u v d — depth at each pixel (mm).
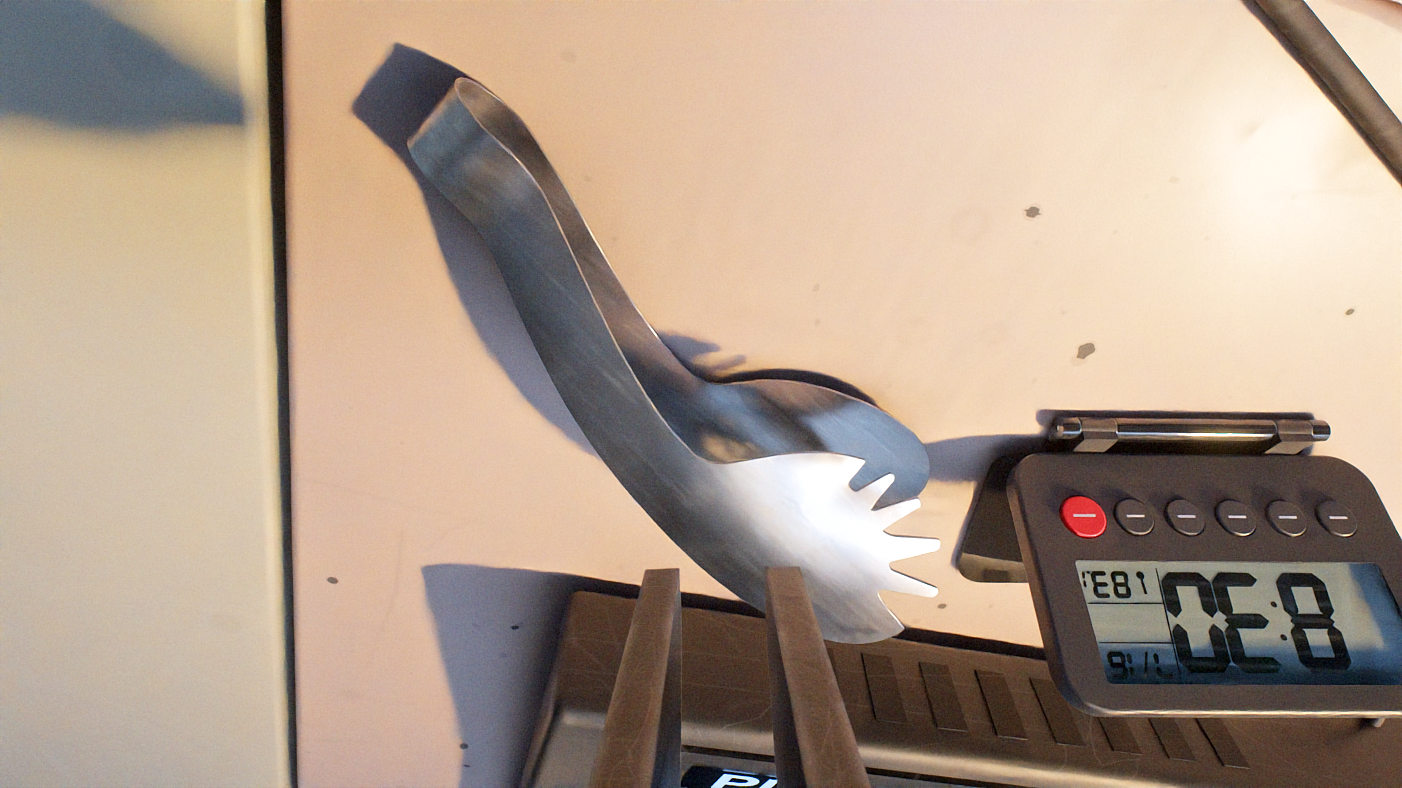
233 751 299
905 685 234
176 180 159
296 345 184
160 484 211
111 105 150
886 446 197
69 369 188
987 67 147
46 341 183
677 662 89
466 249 169
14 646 256
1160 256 172
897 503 168
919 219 166
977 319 182
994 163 159
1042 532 188
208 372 189
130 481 211
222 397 193
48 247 168
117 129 152
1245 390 196
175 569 233
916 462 199
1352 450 209
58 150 155
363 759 304
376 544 227
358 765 306
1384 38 145
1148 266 174
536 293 152
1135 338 186
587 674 210
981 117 153
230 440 202
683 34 143
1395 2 144
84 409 195
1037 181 161
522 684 273
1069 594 180
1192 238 170
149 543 226
